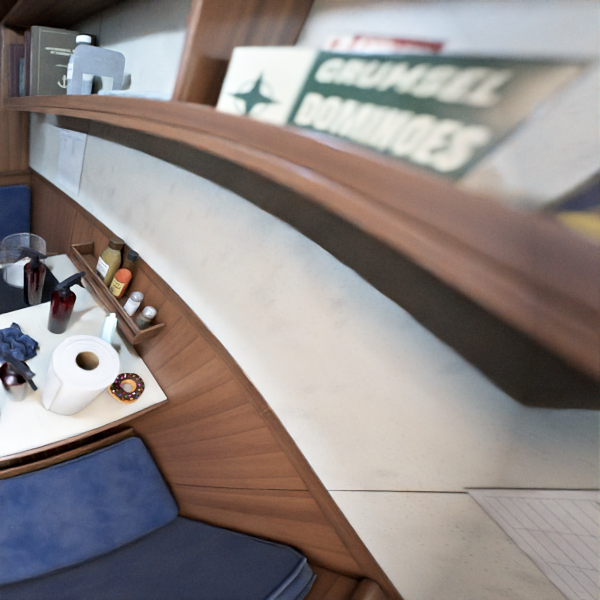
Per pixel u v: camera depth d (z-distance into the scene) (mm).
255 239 288
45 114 815
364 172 64
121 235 638
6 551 437
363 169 64
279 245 252
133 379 590
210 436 424
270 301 283
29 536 475
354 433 151
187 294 461
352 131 75
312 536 159
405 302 110
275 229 251
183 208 411
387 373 126
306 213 201
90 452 725
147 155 446
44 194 1092
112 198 624
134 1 249
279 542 205
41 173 1050
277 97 109
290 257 239
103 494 567
